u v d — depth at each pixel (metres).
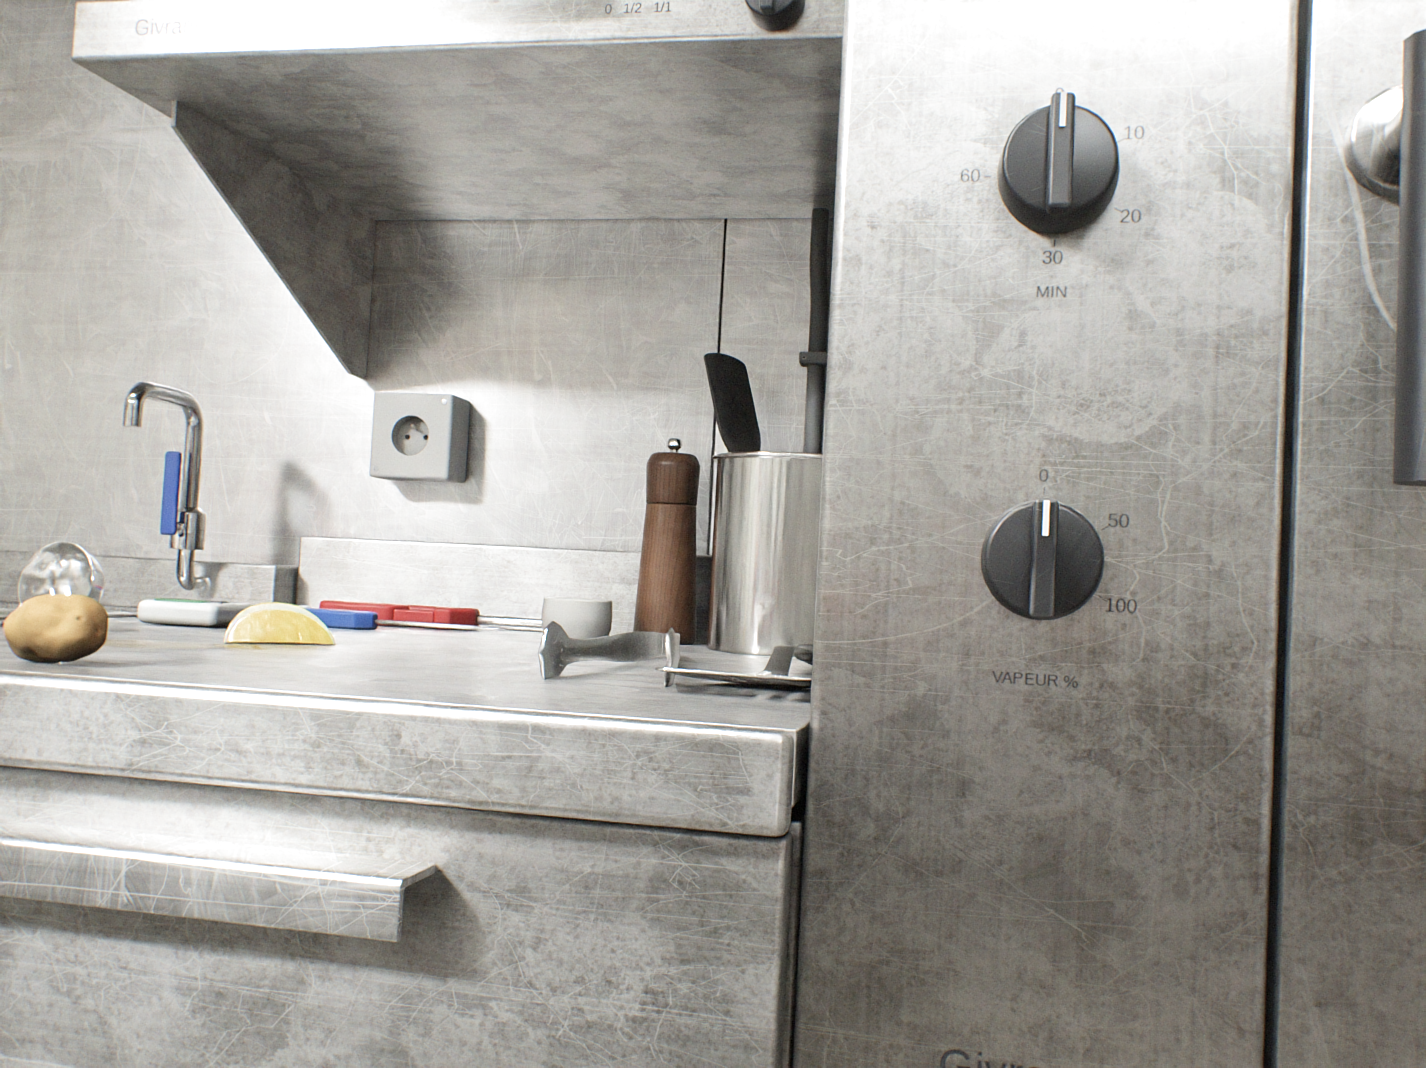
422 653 0.865
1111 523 0.518
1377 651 0.496
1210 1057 0.501
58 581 0.936
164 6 0.950
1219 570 0.509
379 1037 0.561
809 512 1.062
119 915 0.589
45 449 1.432
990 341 0.532
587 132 1.059
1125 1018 0.508
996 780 0.522
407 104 1.017
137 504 1.406
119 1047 0.586
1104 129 0.505
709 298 1.290
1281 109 0.514
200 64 0.957
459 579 1.291
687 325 1.293
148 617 1.029
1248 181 0.515
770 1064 0.527
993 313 0.532
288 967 0.572
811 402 1.247
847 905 0.531
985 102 0.537
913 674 0.531
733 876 0.534
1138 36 0.526
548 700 0.588
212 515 1.387
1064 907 0.514
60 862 0.559
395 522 1.345
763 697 0.664
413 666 0.747
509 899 0.553
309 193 1.235
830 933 0.532
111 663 0.660
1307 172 0.511
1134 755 0.512
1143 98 0.524
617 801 0.522
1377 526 0.499
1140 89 0.525
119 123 1.435
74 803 0.597
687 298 1.294
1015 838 0.519
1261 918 0.500
